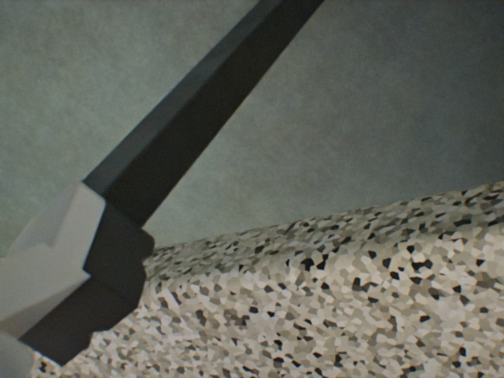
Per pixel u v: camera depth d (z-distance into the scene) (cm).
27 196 128.6
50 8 110.0
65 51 112.7
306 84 103.3
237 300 23.7
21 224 132.1
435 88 98.1
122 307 11.5
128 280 11.6
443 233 20.8
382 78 99.6
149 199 51.3
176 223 121.5
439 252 20.7
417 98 99.4
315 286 22.5
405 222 22.0
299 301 22.9
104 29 108.9
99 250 11.5
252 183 113.5
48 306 11.0
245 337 24.3
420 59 96.9
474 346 21.7
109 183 48.7
